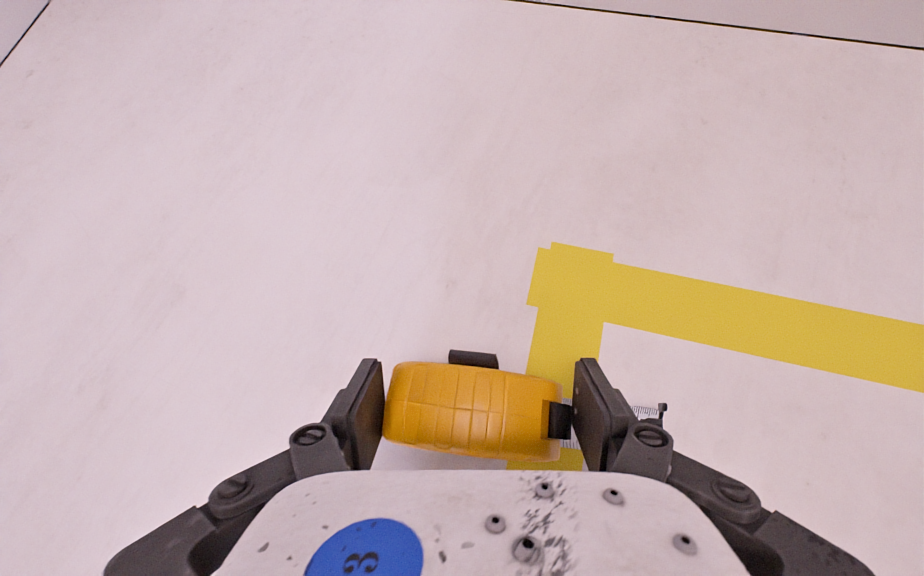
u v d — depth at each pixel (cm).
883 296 20.8
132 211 25.6
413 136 26.1
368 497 8.4
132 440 21.0
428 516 7.8
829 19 25.4
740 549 9.5
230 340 22.4
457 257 23.1
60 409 21.8
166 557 8.8
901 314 20.5
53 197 26.4
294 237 24.2
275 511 8.2
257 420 20.9
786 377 19.9
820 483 18.3
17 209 26.3
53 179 26.9
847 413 19.2
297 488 8.8
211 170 26.2
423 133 26.1
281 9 30.7
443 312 22.1
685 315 21.2
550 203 23.8
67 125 28.3
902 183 22.8
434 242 23.5
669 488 8.7
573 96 26.2
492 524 7.4
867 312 20.6
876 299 20.8
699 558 7.0
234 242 24.4
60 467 20.8
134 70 29.6
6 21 30.5
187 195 25.7
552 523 7.6
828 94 25.0
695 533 7.5
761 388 19.8
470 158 25.2
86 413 21.6
